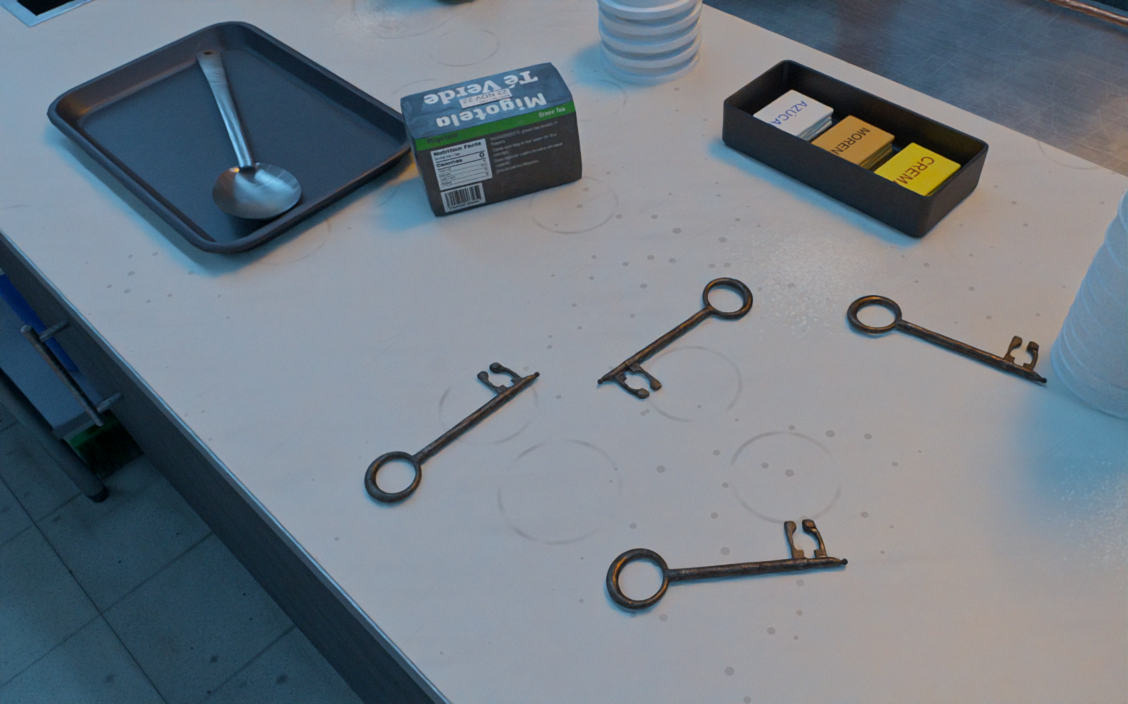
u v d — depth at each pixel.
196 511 1.726
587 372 0.632
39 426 1.739
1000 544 0.532
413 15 0.958
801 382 0.617
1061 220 0.705
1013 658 0.489
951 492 0.556
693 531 0.548
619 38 0.833
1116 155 0.796
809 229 0.714
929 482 0.561
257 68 0.901
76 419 1.793
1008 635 0.497
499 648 0.507
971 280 0.669
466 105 0.711
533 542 0.549
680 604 0.518
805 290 0.672
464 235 0.730
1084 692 0.475
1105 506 0.544
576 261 0.704
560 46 0.904
